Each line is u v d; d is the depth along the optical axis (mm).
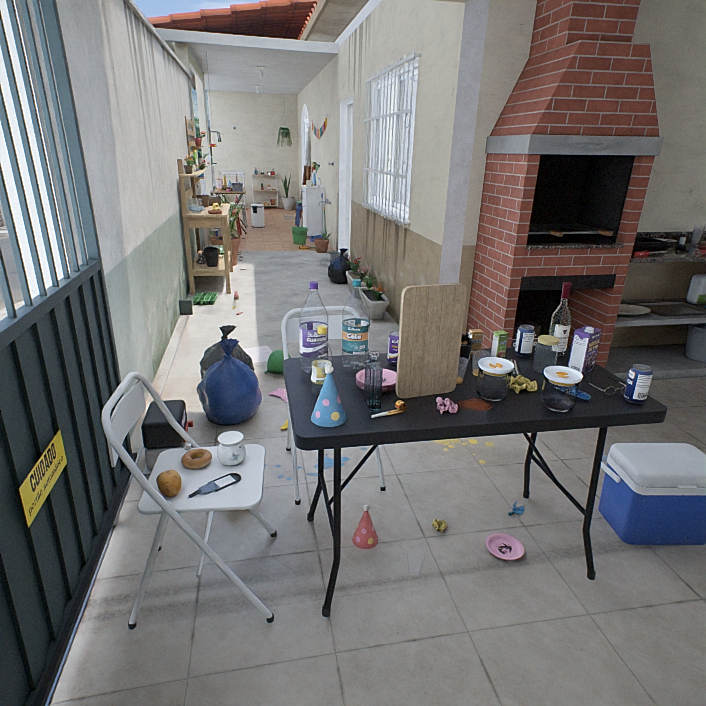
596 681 1606
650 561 2079
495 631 1751
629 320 3541
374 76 5008
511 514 2299
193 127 7126
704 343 3866
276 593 1868
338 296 5667
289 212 12966
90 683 1559
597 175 3432
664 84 3483
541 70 3034
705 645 1742
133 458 2404
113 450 1504
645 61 2857
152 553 1633
